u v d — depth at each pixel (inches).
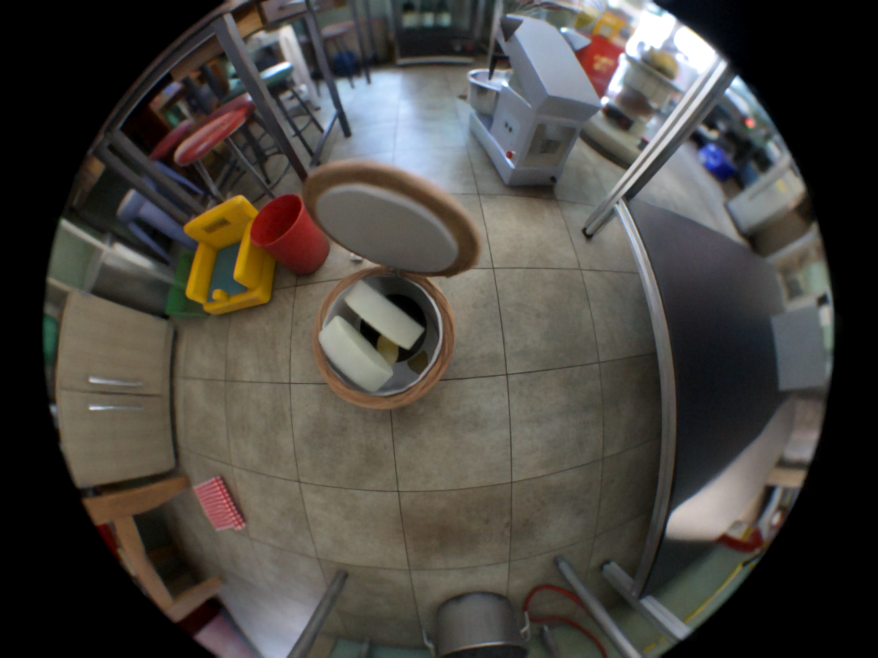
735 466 10.37
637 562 15.80
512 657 8.05
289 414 21.61
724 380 12.89
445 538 18.79
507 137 22.63
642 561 10.68
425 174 28.25
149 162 8.28
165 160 17.90
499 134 24.03
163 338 19.88
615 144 27.49
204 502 17.84
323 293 24.47
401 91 35.67
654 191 29.74
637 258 17.44
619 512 18.49
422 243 11.69
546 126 17.52
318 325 17.38
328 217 11.17
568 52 10.95
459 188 27.60
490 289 24.47
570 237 26.13
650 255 15.63
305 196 9.83
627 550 16.72
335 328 14.74
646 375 22.28
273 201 18.67
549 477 20.18
